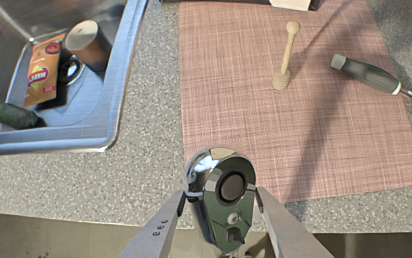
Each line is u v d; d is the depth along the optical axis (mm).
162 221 129
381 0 320
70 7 439
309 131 292
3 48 434
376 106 296
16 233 1179
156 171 290
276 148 290
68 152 293
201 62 303
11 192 288
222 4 314
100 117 295
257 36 307
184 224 283
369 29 310
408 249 1166
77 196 287
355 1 317
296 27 190
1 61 440
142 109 298
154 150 292
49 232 1180
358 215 283
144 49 308
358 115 295
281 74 273
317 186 285
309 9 310
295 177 286
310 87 299
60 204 286
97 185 288
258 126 293
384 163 288
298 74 301
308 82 299
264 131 292
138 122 296
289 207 285
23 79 492
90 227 1184
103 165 291
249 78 300
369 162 288
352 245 1171
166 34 311
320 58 303
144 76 304
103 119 295
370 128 293
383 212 283
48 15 444
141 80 303
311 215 284
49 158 293
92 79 486
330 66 302
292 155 289
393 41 310
